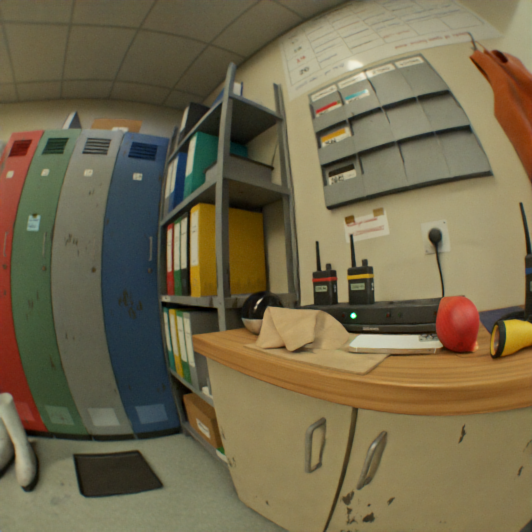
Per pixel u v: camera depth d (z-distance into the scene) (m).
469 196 0.417
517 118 0.163
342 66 0.672
